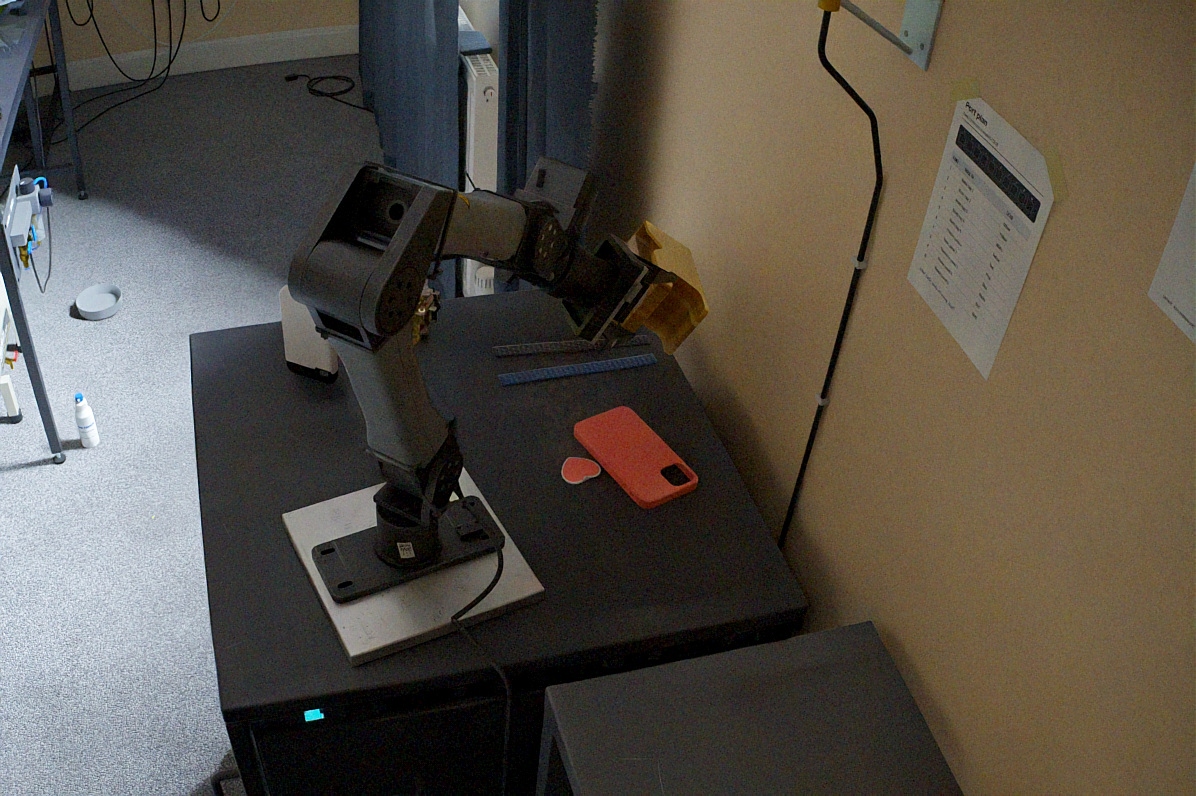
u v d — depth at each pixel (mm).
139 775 1936
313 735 1111
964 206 910
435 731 1159
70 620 2169
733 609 1168
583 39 1457
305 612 1136
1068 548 847
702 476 1304
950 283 955
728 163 1367
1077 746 857
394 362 933
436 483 1077
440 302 1512
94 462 2485
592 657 1135
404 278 859
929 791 999
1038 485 877
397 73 2829
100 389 2662
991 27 816
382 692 1087
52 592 2215
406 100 2871
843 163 1098
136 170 3416
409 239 843
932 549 1056
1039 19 755
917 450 1058
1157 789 757
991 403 926
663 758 1018
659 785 998
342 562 1148
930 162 948
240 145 3538
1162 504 729
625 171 1737
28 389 2652
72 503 2392
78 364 2726
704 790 995
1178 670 727
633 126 1667
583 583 1183
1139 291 718
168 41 3845
